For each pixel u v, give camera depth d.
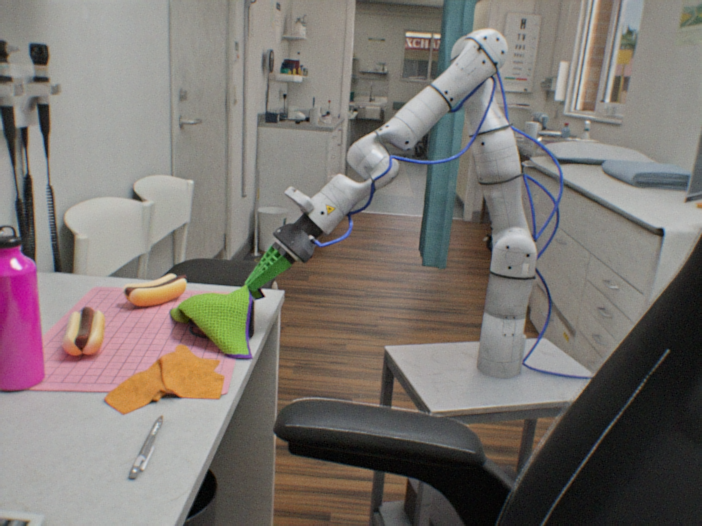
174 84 2.512
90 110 1.831
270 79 4.757
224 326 1.100
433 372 1.372
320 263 4.217
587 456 0.673
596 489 0.668
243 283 2.236
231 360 1.077
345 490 1.886
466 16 3.191
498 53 1.199
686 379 0.617
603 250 2.411
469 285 3.962
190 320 1.162
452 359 1.445
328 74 5.603
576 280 2.693
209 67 3.072
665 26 3.329
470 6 3.186
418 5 10.657
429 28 10.772
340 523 1.744
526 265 1.287
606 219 2.404
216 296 1.174
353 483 1.922
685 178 2.486
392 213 6.024
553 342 2.949
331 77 5.609
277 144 4.412
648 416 0.640
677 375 0.622
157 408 0.913
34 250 1.533
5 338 0.900
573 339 2.674
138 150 2.225
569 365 1.456
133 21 2.094
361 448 0.788
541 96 5.567
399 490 1.904
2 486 0.724
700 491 0.553
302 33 5.150
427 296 3.697
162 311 1.274
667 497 0.584
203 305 1.115
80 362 1.032
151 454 0.803
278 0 4.852
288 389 2.476
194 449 0.820
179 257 2.588
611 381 0.666
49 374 0.985
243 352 1.090
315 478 1.933
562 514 0.687
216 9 3.118
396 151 11.384
